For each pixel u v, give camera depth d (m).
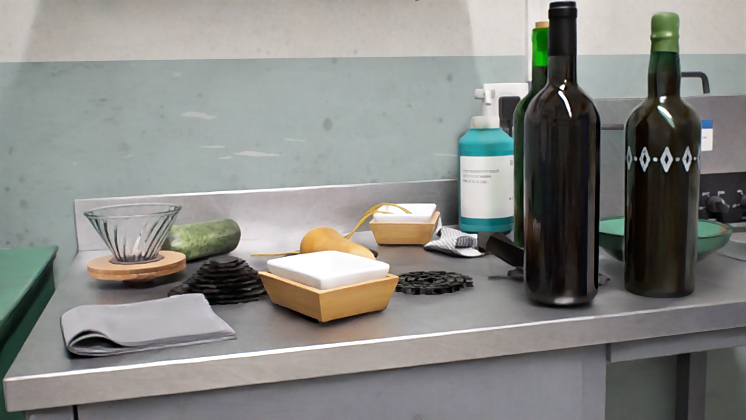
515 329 0.745
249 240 1.252
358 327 0.750
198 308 0.805
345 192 1.290
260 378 0.686
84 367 0.654
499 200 1.219
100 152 1.196
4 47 1.143
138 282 0.963
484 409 0.768
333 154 1.291
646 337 0.785
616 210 1.176
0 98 1.150
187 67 1.213
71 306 0.859
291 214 1.272
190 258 1.075
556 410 0.790
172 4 1.196
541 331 0.753
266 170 1.266
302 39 1.254
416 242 1.162
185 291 0.883
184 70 1.212
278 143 1.265
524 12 1.346
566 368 0.786
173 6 1.196
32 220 1.184
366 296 0.778
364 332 0.733
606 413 1.496
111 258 0.990
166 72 1.206
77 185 1.194
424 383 0.748
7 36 1.142
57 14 1.155
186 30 1.206
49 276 1.097
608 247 0.948
